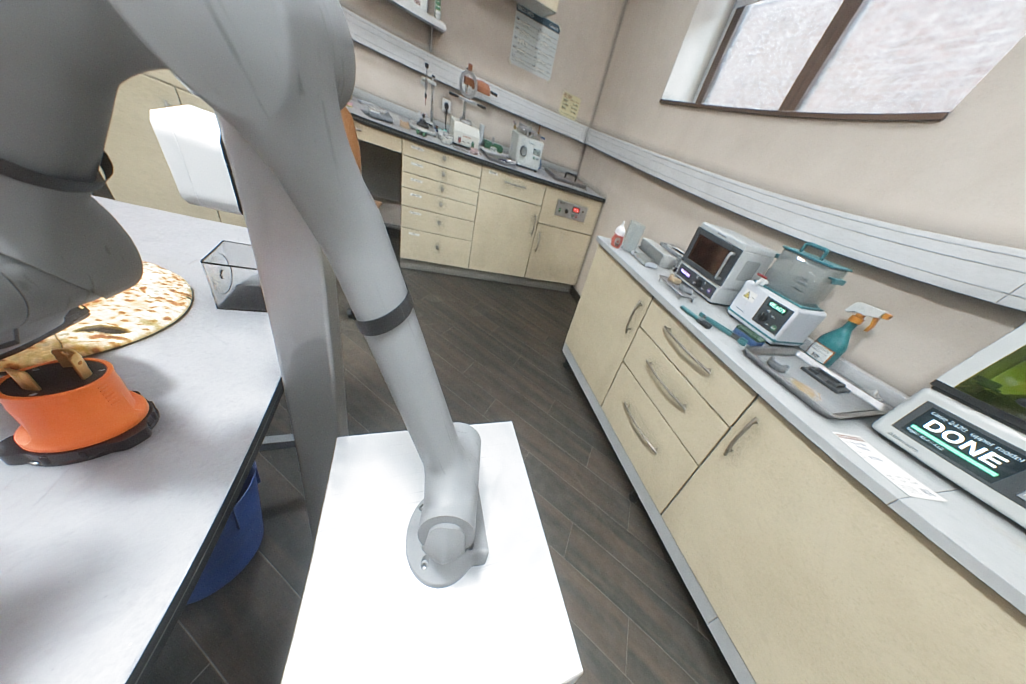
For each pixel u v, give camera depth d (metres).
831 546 0.849
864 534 0.801
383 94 2.356
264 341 0.526
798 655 0.917
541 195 2.509
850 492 0.818
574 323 2.027
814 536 0.876
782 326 1.219
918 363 1.137
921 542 0.737
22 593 0.295
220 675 0.815
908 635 0.759
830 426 0.903
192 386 0.439
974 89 1.105
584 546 1.290
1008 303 0.995
